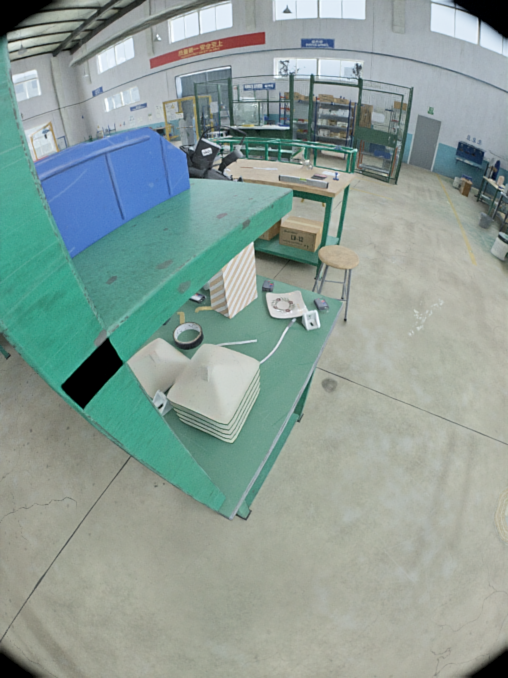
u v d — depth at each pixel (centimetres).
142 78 863.7
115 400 13.0
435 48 362.8
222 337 78.7
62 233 14.7
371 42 455.6
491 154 531.6
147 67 805.8
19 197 5.4
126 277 13.9
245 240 19.4
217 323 82.6
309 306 86.8
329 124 591.0
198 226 17.8
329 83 388.3
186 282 15.1
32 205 5.9
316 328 80.1
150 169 19.1
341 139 607.1
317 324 80.2
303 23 482.0
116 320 11.6
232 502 49.1
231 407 50.9
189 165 54.5
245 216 18.7
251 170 212.4
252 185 24.3
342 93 661.4
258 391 65.9
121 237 17.6
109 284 13.6
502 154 503.8
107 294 13.0
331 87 659.8
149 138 17.1
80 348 10.0
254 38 589.0
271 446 57.5
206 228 17.5
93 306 10.1
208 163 56.1
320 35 504.1
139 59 772.6
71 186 13.6
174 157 20.7
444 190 528.0
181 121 651.7
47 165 11.3
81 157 13.1
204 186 24.8
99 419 12.3
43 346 8.2
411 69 472.1
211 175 58.0
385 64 502.5
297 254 234.8
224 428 51.2
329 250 177.6
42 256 7.0
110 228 18.3
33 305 7.4
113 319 11.7
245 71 722.5
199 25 584.9
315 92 700.2
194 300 88.7
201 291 93.3
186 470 25.4
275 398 65.2
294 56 609.3
